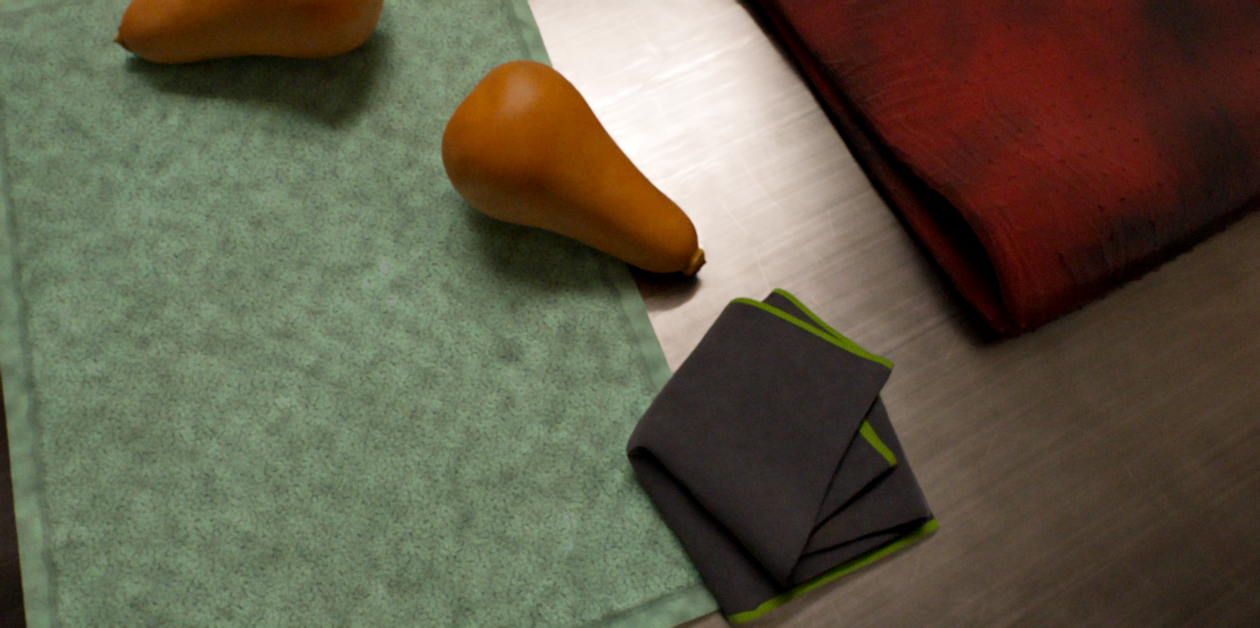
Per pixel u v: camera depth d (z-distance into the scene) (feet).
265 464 1.116
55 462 1.101
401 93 1.311
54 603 1.046
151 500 1.093
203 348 1.162
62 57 1.298
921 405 1.209
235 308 1.183
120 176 1.238
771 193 1.306
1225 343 1.268
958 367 1.231
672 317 1.230
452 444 1.139
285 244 1.219
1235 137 1.200
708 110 1.349
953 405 1.211
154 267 1.196
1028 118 1.266
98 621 1.042
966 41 1.335
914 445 1.189
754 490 1.071
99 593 1.053
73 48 1.304
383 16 1.356
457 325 1.194
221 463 1.113
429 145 1.284
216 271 1.199
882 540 1.112
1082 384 1.233
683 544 1.093
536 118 1.069
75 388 1.134
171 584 1.061
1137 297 1.284
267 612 1.057
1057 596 1.132
